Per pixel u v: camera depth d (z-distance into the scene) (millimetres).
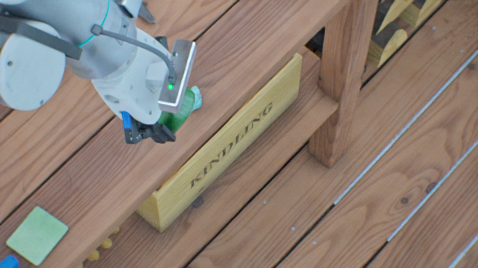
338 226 2790
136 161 1921
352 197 2820
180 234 2431
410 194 2825
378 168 2852
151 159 1922
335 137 2701
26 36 1357
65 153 1925
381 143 2879
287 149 2512
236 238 2775
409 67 2966
